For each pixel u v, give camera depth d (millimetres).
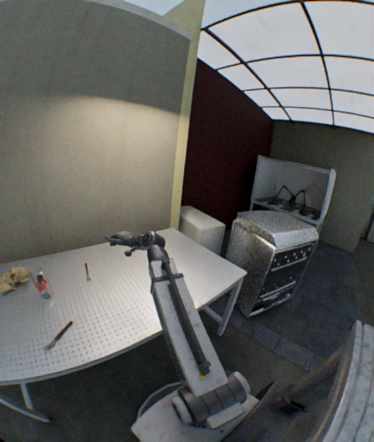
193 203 2721
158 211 1653
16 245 795
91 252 1058
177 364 305
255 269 1416
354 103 1654
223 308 1641
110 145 1141
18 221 787
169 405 286
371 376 81
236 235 1694
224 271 1070
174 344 321
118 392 680
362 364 109
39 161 812
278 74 1852
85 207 1143
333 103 1999
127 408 577
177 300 388
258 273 1377
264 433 172
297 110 2886
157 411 260
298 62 1405
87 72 808
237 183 3473
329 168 3167
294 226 1487
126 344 512
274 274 1376
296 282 1686
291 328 1342
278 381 348
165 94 1294
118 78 978
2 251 711
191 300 423
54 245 1023
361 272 2209
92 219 1208
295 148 3695
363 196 2645
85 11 519
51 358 336
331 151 3054
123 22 758
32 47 438
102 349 461
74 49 657
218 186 3046
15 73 453
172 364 998
